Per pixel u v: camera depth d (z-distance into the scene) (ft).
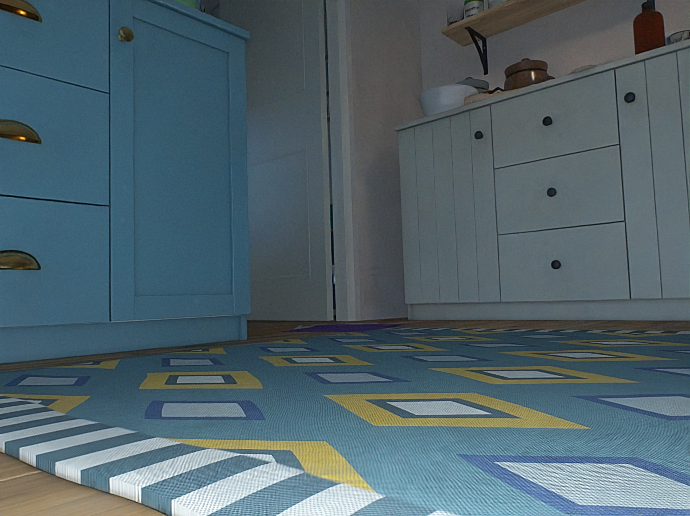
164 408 1.737
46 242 3.689
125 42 4.215
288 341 4.160
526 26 8.640
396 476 0.992
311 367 2.650
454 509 0.817
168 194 4.425
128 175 4.156
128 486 0.976
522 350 3.085
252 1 9.791
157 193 4.353
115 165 4.086
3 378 2.541
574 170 6.323
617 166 6.009
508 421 1.411
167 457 1.132
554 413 1.485
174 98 4.530
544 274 6.526
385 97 9.086
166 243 4.381
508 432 1.300
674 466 1.013
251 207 9.636
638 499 0.860
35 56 3.722
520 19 8.496
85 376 2.594
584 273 6.214
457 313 7.430
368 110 8.719
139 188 4.243
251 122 9.707
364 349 3.479
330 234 8.474
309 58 8.733
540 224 6.577
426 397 1.779
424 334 4.624
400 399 1.759
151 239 4.287
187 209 4.546
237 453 1.153
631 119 5.927
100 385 2.287
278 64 9.250
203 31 4.763
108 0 4.139
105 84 4.073
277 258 9.120
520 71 7.948
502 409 1.558
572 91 6.365
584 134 6.259
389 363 2.711
